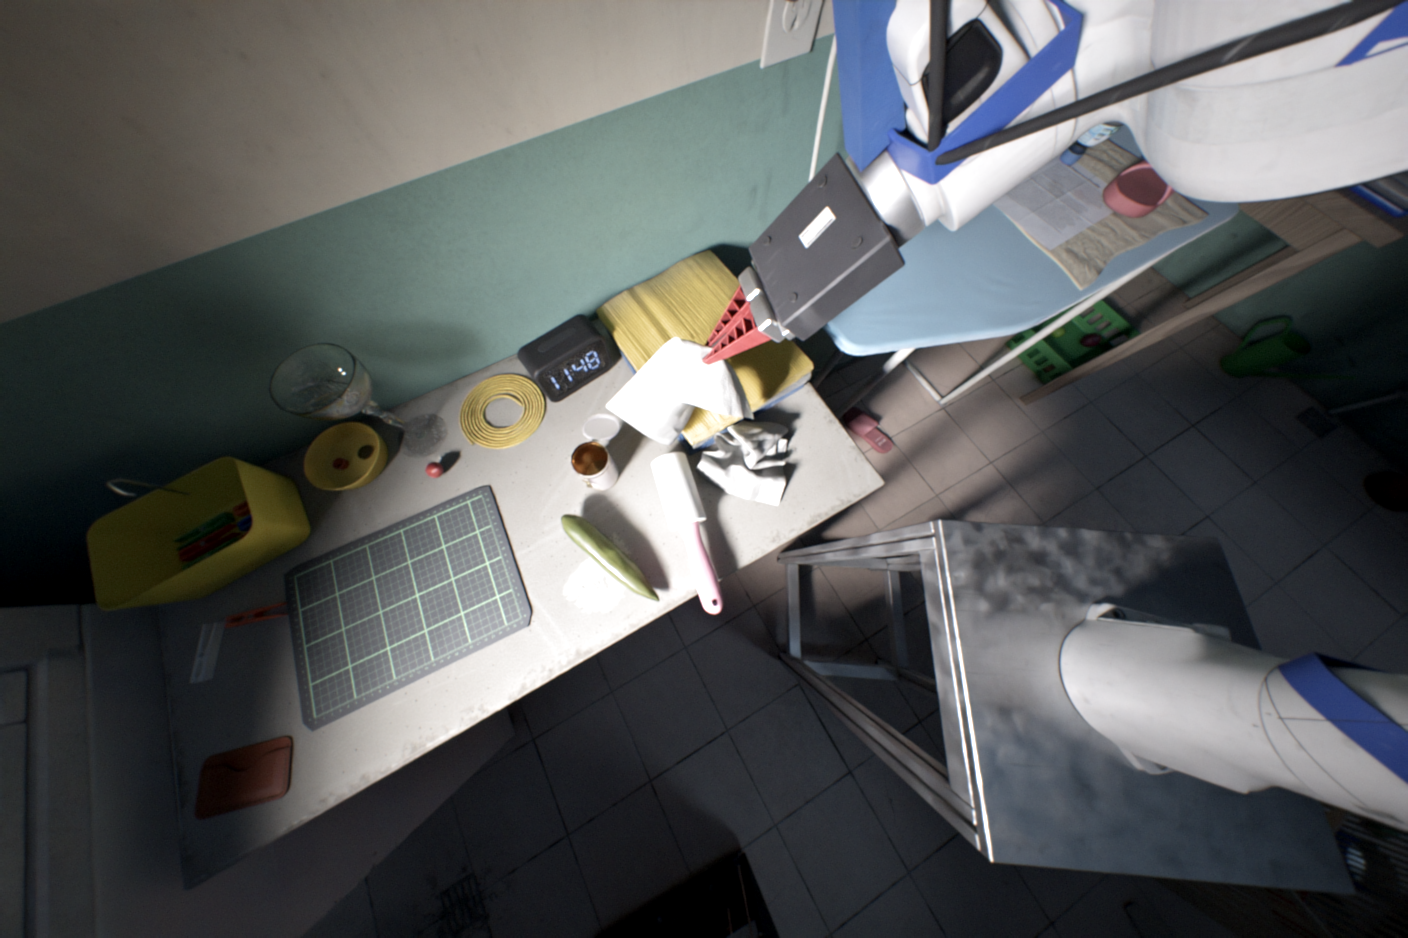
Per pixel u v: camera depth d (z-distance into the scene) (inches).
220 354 14.62
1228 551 50.71
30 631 15.93
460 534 18.66
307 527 18.59
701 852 40.83
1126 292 64.82
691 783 42.82
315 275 13.91
